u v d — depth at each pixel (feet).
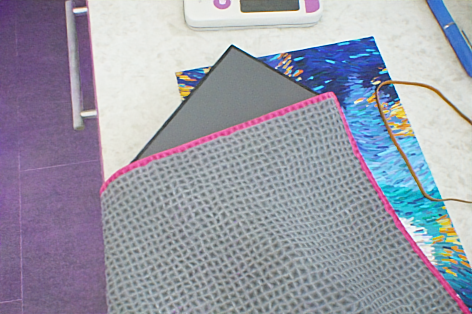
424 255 1.229
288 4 1.484
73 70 1.786
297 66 1.456
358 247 1.226
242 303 1.150
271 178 1.249
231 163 1.265
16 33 5.322
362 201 1.286
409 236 1.248
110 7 1.557
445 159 1.337
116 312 1.196
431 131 1.370
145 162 1.266
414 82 1.414
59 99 5.000
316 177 1.293
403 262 1.222
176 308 1.184
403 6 1.534
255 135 1.292
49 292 4.273
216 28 1.501
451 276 1.216
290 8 1.478
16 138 4.844
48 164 4.731
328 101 1.327
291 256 1.125
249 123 1.306
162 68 1.467
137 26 1.527
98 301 4.235
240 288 1.158
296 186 1.265
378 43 1.484
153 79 1.453
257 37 1.502
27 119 4.921
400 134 1.365
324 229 1.228
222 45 1.493
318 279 1.114
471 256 1.237
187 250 1.211
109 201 1.281
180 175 1.255
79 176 4.677
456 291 1.202
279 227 1.183
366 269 1.192
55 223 4.507
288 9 1.477
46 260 4.379
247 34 1.507
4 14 5.423
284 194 1.246
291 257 1.124
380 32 1.499
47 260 4.379
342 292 1.100
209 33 1.511
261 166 1.259
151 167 1.262
